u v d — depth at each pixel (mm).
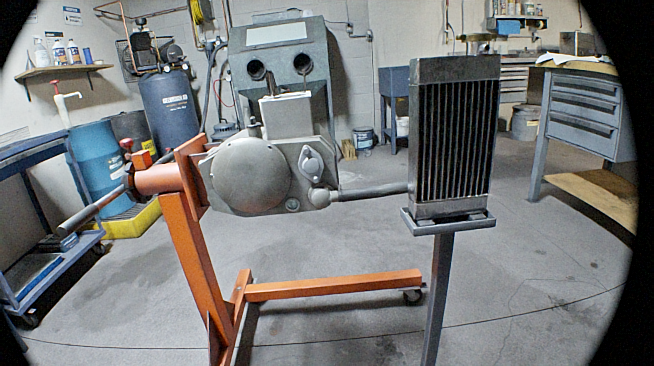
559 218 1544
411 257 1423
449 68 356
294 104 550
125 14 2858
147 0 2893
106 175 1884
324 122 3446
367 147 3265
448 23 2929
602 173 1618
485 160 406
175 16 2971
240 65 2578
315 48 2527
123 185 634
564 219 1526
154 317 1219
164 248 1771
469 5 2926
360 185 2359
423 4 2937
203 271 758
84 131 1734
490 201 1849
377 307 1152
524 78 2619
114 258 1713
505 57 2605
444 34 3054
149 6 2919
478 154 406
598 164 2181
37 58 1621
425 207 433
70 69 1913
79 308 1295
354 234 1681
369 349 976
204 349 1044
